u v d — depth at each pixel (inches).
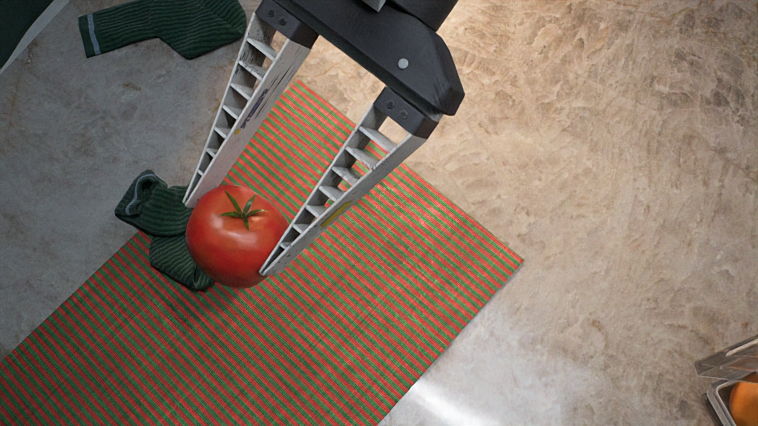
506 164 31.93
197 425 29.07
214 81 34.67
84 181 33.38
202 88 34.59
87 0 36.98
